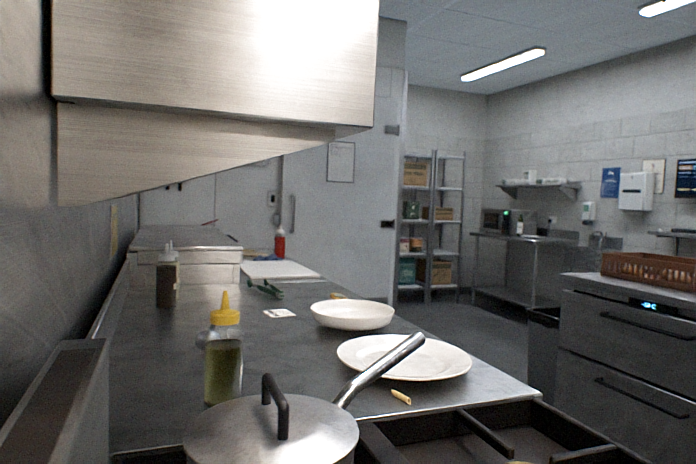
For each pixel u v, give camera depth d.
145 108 0.669
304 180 3.601
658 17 3.620
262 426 0.479
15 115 0.482
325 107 0.739
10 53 0.464
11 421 0.382
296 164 3.569
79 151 0.664
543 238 5.175
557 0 3.403
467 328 4.794
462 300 6.156
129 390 0.832
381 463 0.616
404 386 0.902
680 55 4.060
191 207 3.394
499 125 6.230
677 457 1.949
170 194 3.336
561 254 5.240
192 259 1.803
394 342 1.117
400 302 5.880
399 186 3.976
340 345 1.047
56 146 0.671
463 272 6.558
